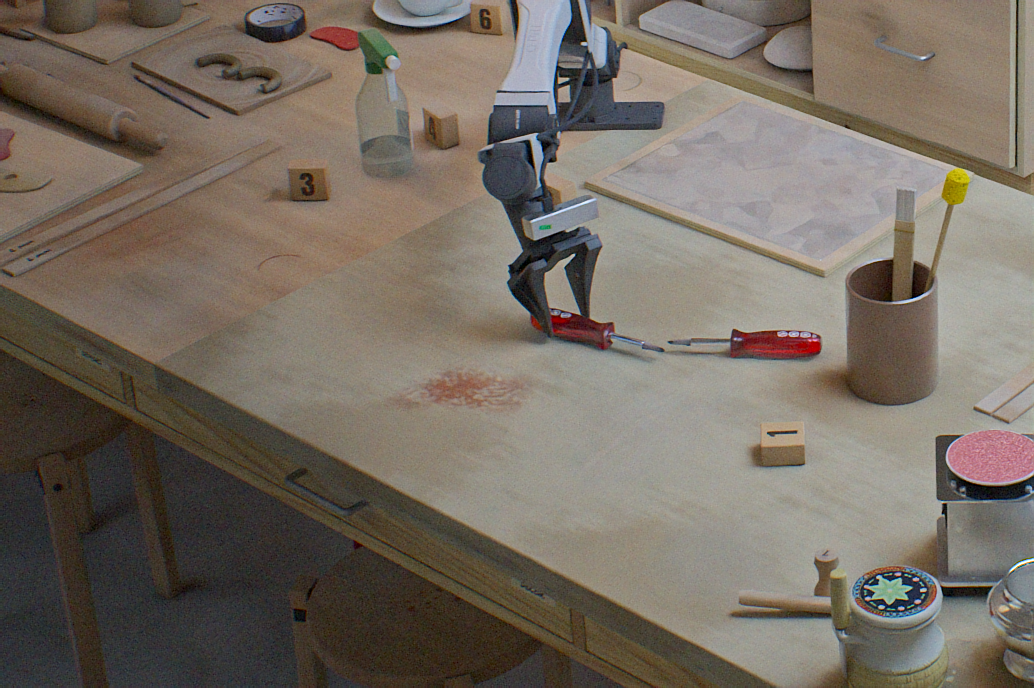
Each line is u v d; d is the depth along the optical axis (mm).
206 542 4343
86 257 3574
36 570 4279
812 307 3447
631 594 2918
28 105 3973
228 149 3831
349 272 3533
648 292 3483
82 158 3797
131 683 4029
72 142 3841
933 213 3663
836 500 3070
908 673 2726
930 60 5238
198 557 4307
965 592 2917
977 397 3258
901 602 2723
